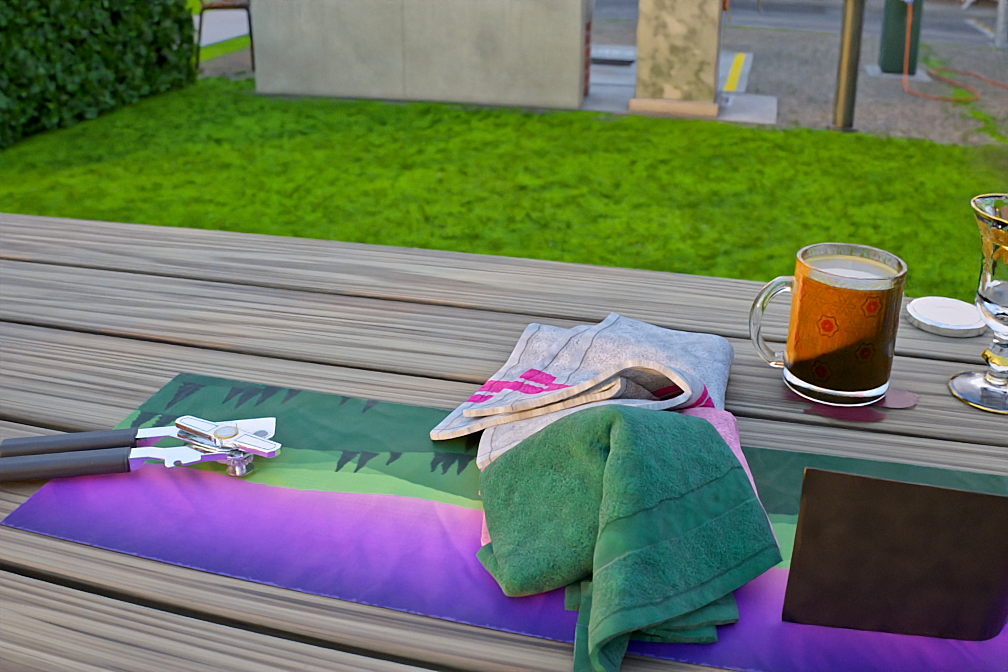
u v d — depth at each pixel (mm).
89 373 767
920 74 7059
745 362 795
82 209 3802
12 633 487
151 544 564
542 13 5365
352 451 664
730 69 6923
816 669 473
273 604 519
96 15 5298
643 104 5441
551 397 626
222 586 532
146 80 5904
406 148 4668
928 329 849
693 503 521
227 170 4299
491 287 940
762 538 524
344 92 5823
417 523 589
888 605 487
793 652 485
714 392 704
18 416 705
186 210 3775
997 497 444
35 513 588
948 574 471
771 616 511
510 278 962
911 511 461
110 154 4622
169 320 865
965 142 5032
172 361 789
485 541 566
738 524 527
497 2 5404
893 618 490
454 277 963
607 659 464
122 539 567
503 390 723
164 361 789
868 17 10760
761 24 9641
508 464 560
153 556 553
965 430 692
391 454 661
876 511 467
